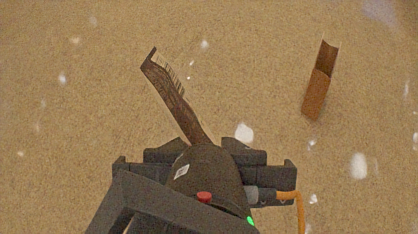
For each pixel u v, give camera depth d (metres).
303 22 1.600
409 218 0.889
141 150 1.354
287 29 1.586
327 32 1.534
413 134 1.084
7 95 1.738
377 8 1.597
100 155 1.377
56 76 1.713
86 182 1.317
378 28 1.497
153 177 0.206
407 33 1.438
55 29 1.977
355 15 1.581
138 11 1.871
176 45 1.649
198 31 1.678
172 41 1.670
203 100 1.433
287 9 1.674
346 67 1.385
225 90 1.441
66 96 1.610
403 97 1.208
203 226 0.080
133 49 1.693
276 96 1.374
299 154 1.205
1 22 2.309
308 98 1.214
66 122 1.514
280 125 1.293
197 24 1.710
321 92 1.128
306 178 1.144
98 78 1.629
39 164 1.410
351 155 1.140
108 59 1.691
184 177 0.139
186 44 1.640
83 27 1.906
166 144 0.265
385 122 1.170
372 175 1.063
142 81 1.558
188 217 0.080
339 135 1.204
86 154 1.393
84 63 1.716
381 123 1.174
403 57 1.343
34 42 1.963
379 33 1.474
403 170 1.016
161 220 0.071
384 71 1.322
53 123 1.529
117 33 1.795
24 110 1.628
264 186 0.195
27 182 1.367
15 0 2.459
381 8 1.594
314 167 1.159
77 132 1.468
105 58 1.700
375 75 1.322
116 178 0.080
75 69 1.707
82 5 2.055
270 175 0.194
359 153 1.133
